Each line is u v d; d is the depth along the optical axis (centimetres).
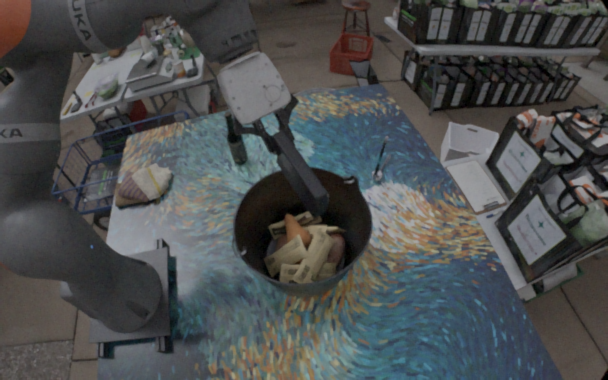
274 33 394.3
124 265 66.6
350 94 135.6
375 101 131.5
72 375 133.8
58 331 150.2
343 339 70.9
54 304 161.9
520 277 102.6
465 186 133.5
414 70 271.9
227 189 103.7
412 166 105.9
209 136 122.3
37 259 40.6
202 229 93.9
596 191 89.6
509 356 62.0
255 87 44.9
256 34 42.4
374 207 95.8
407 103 274.2
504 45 211.0
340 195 79.8
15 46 34.6
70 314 158.0
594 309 138.6
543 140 109.3
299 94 180.0
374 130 119.0
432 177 102.3
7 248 39.1
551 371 57.8
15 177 40.3
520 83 245.1
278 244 83.3
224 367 67.3
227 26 38.3
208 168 110.6
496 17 187.5
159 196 103.0
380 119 123.3
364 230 71.1
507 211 109.5
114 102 180.0
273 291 80.2
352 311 75.5
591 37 211.8
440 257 83.1
